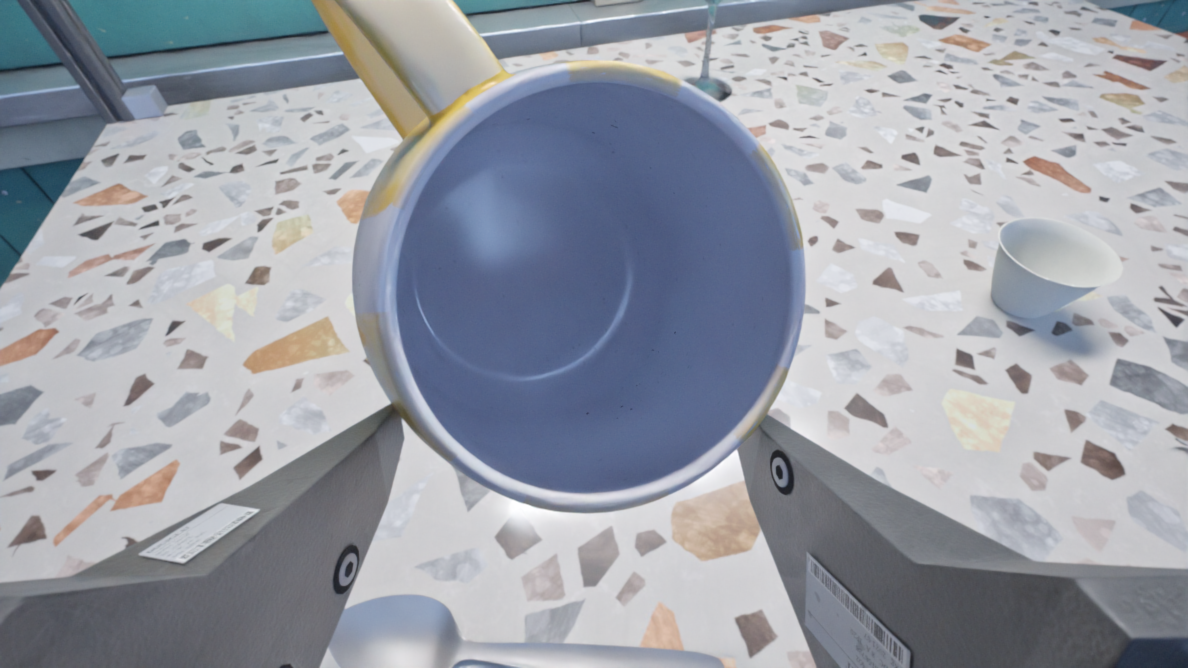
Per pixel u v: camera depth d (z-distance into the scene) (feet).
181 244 1.581
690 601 0.907
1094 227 1.535
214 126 2.058
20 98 2.236
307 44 2.498
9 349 1.322
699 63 2.334
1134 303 1.336
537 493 0.309
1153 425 1.109
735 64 2.318
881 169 1.757
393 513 1.022
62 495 1.062
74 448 1.132
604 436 0.487
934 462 1.065
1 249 2.800
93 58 1.934
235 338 1.329
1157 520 0.979
